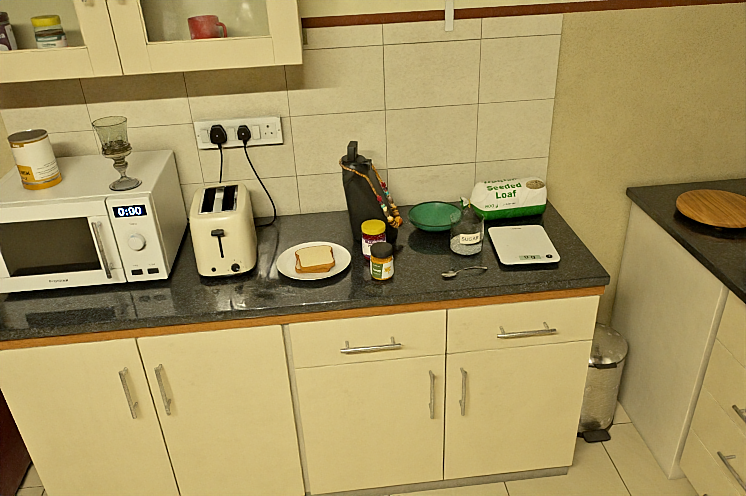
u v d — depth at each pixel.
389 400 1.875
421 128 2.012
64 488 1.912
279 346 1.735
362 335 1.746
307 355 1.760
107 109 1.880
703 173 2.210
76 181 1.736
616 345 2.196
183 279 1.776
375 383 1.837
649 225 2.125
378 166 2.061
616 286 2.415
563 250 1.836
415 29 1.859
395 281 1.724
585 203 2.220
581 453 2.261
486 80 1.957
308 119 1.959
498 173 2.118
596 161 2.144
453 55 1.909
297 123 1.961
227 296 1.690
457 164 2.086
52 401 1.746
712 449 1.890
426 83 1.942
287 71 1.880
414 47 1.885
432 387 1.809
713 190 2.069
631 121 2.085
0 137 1.895
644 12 1.913
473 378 1.867
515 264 1.777
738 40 1.987
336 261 1.821
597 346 2.185
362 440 1.945
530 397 1.930
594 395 2.220
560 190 2.184
